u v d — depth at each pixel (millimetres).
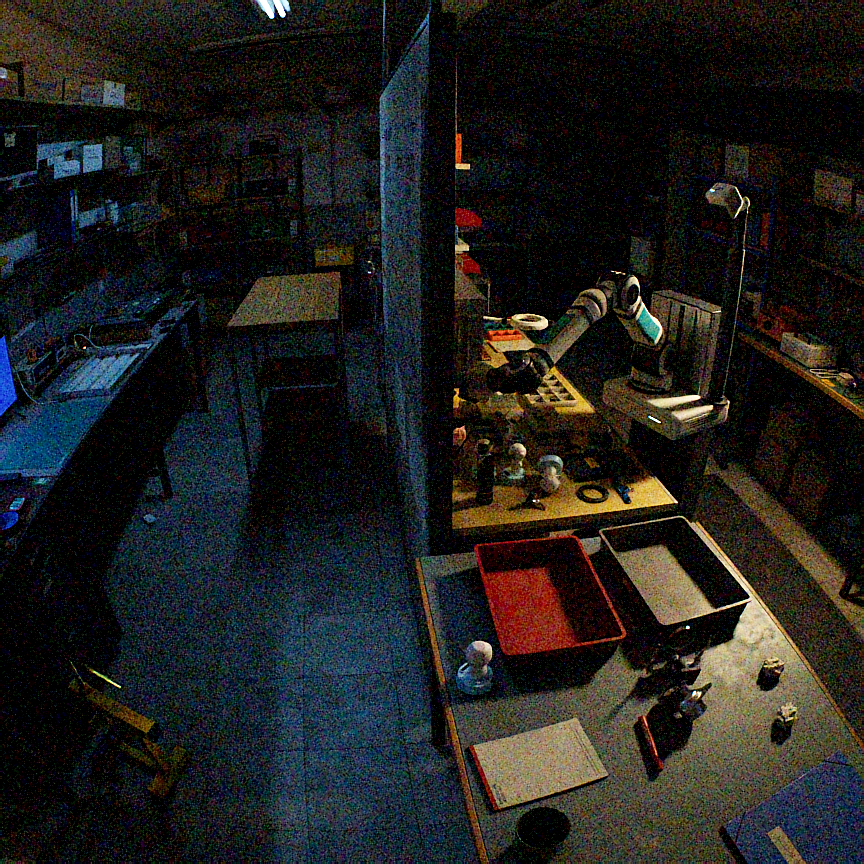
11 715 1369
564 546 1423
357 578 2478
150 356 2705
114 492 3008
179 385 3968
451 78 1028
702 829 714
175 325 3167
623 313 1590
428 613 1263
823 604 2164
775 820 682
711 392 1733
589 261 5884
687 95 5493
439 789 1553
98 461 2886
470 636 1199
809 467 2747
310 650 2087
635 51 4119
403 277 1640
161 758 1410
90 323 2877
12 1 1707
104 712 1334
